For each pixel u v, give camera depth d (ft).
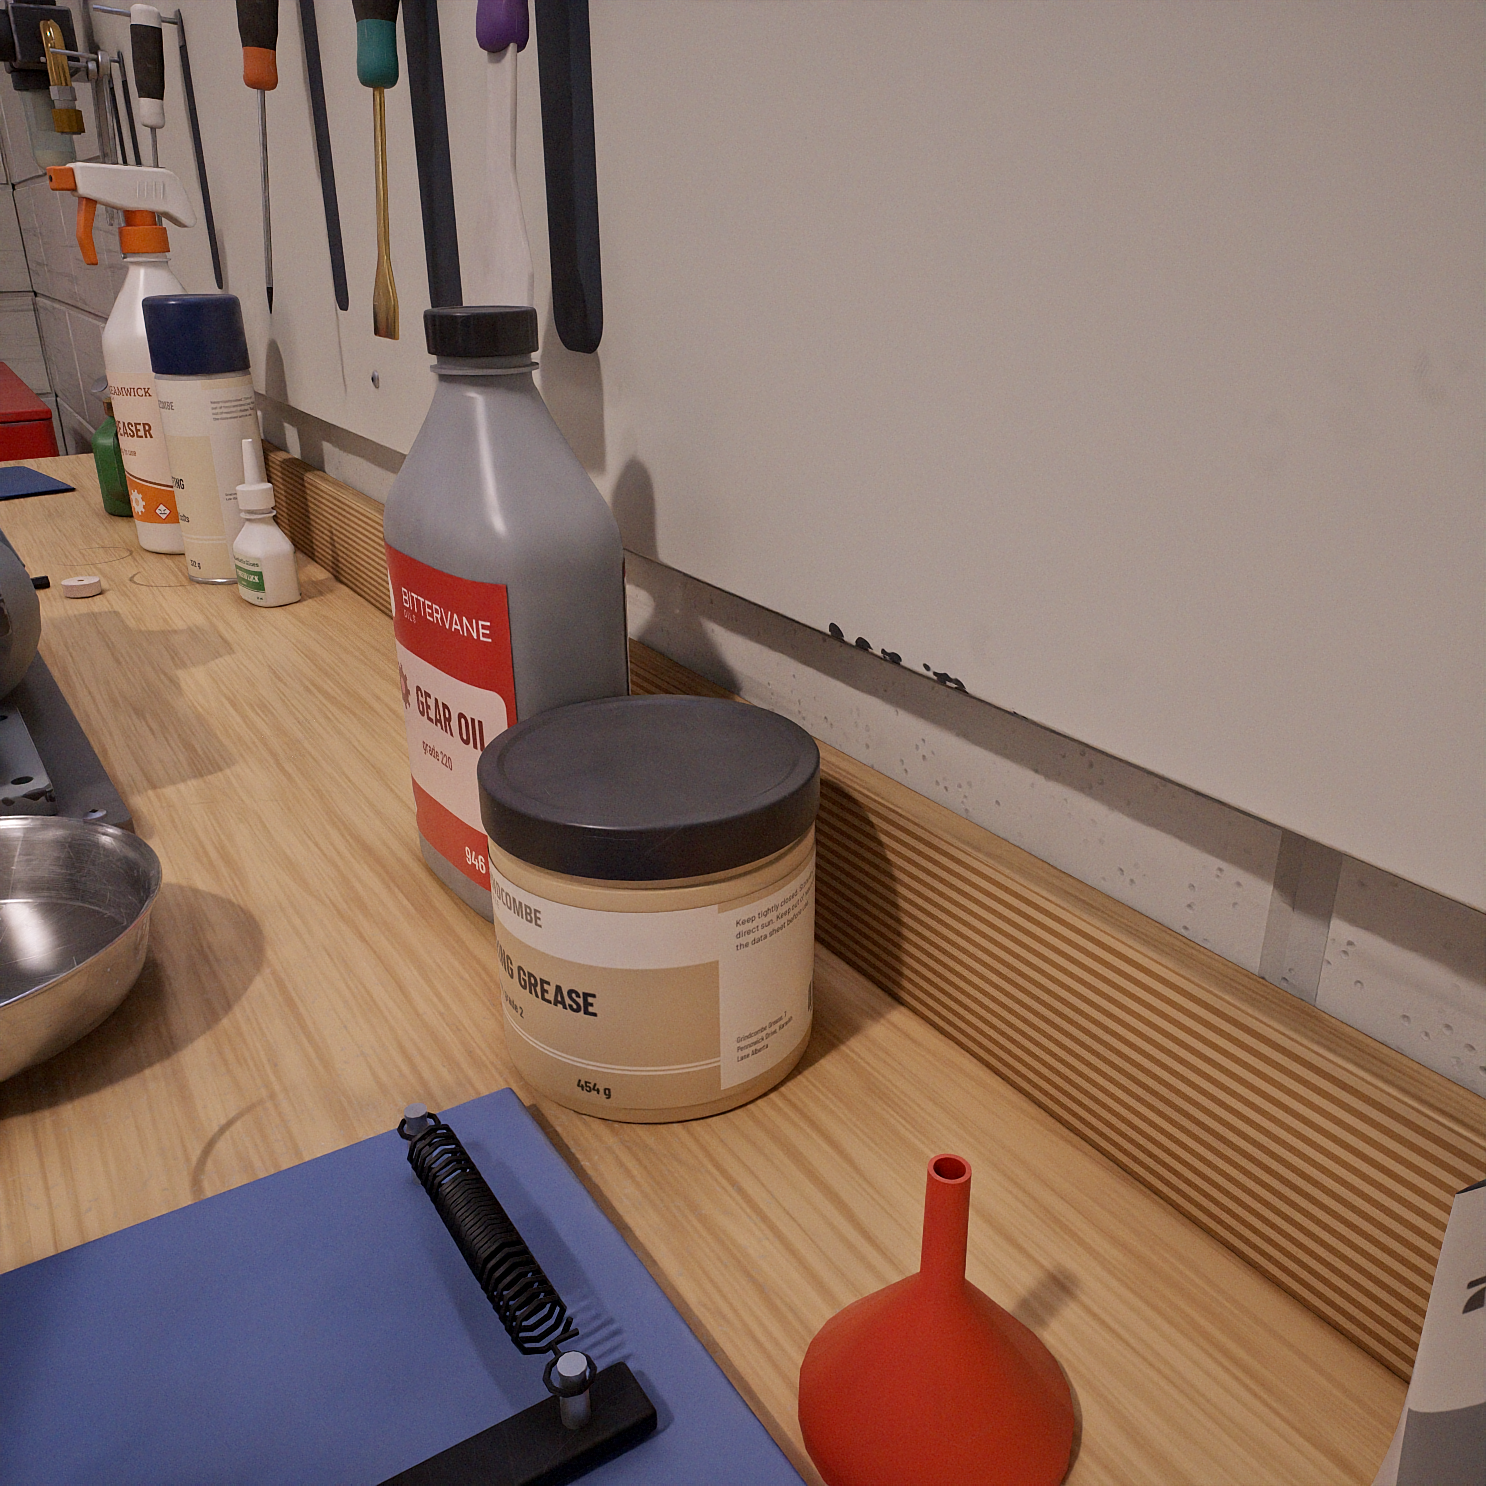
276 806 1.890
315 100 2.414
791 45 1.191
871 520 1.240
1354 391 0.797
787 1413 0.921
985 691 1.151
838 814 1.424
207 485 2.970
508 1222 0.944
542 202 1.698
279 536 2.854
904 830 1.324
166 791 1.943
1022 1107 1.237
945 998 1.325
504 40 1.488
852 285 1.190
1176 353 0.903
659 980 1.150
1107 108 0.909
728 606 1.649
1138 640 0.988
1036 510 1.050
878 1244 1.073
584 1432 0.836
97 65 3.936
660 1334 0.939
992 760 1.273
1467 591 0.764
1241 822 1.030
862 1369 0.875
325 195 2.485
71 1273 0.999
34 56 4.081
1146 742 1.003
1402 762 0.823
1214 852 1.060
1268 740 0.906
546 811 1.119
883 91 1.099
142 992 1.434
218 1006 1.407
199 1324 0.951
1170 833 1.096
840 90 1.146
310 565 3.225
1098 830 1.168
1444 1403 0.523
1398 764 0.825
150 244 3.129
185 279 3.816
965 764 1.310
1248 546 0.886
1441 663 0.787
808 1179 1.146
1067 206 0.957
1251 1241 1.037
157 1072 1.298
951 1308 0.859
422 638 1.494
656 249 1.475
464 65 1.815
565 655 1.400
